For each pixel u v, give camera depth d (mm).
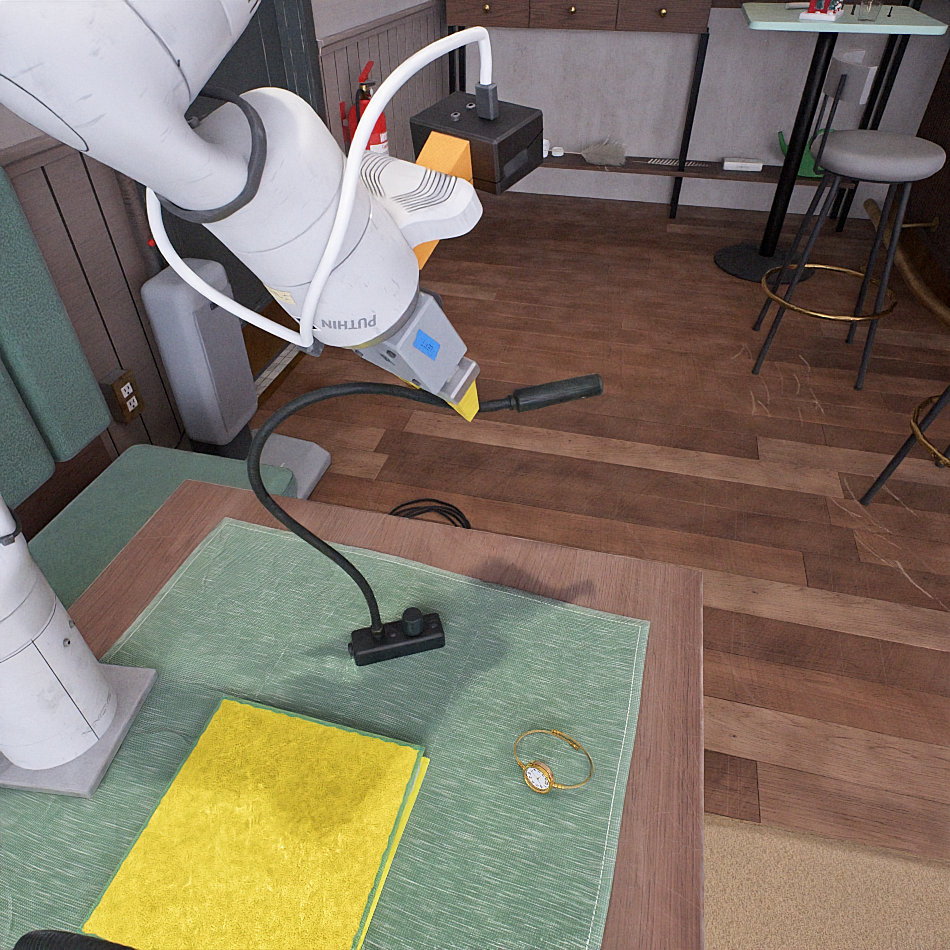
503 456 2098
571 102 3681
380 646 644
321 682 637
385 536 787
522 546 774
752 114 3507
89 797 552
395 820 536
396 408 2302
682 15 3108
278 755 578
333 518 811
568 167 3659
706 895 756
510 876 509
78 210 1463
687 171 3541
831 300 2920
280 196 276
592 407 2302
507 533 1840
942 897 754
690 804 551
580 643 670
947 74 3117
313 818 538
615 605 708
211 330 1630
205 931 478
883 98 3130
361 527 799
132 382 1644
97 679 573
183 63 223
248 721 602
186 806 545
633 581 733
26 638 488
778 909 745
